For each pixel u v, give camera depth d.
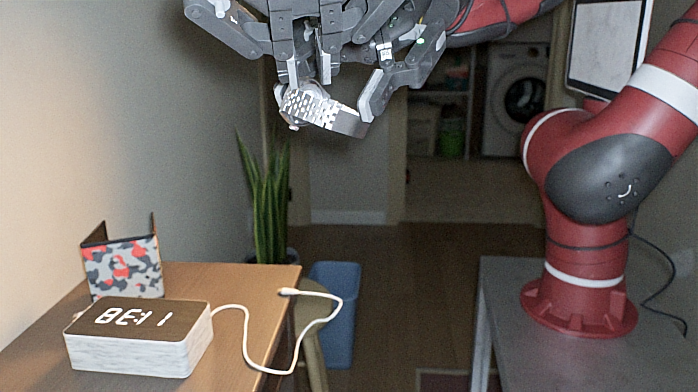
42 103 0.705
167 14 1.097
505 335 0.857
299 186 2.958
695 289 1.587
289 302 0.726
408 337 1.962
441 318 2.083
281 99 0.389
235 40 0.288
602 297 0.852
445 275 2.432
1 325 0.632
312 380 1.314
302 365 1.563
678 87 0.566
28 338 0.638
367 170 2.940
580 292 0.856
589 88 0.819
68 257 0.771
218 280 0.782
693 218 1.608
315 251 2.703
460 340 1.938
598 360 0.787
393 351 1.880
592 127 0.634
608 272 0.838
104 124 0.864
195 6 0.257
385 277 2.422
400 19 0.409
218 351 0.613
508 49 4.122
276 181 1.286
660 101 0.576
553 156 0.677
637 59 0.666
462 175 3.969
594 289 0.848
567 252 0.857
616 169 0.602
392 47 0.409
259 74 1.854
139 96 0.984
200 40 1.292
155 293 0.720
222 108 1.473
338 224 3.054
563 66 2.640
